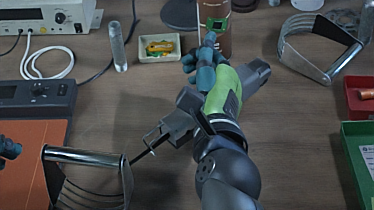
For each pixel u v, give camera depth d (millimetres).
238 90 752
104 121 896
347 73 920
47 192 787
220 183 591
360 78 878
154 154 792
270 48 990
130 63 1000
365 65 931
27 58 1044
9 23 1081
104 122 894
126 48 1035
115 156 685
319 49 974
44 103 896
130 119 893
